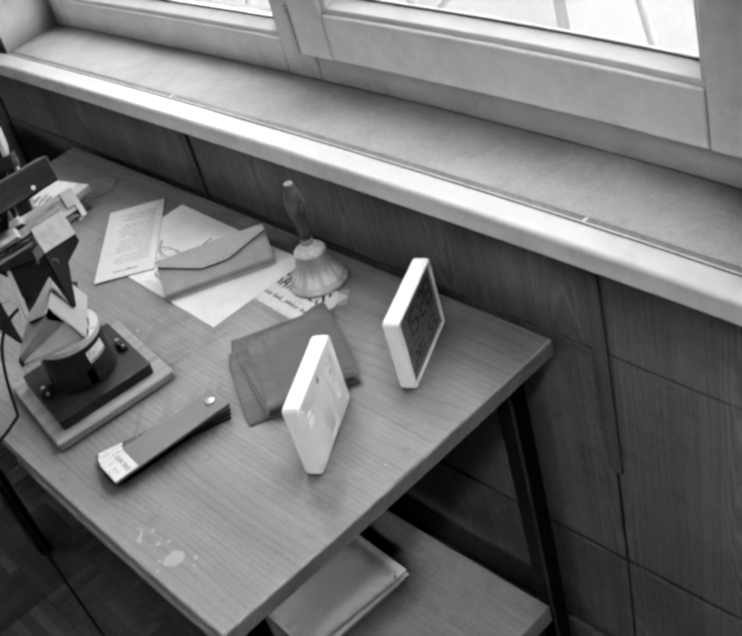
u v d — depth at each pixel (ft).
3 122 7.960
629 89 3.753
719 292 3.321
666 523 4.520
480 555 6.128
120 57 6.320
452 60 4.376
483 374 4.125
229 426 4.251
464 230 4.383
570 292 4.103
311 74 5.316
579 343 4.254
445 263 4.630
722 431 3.889
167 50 6.195
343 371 4.250
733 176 3.708
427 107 4.781
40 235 3.355
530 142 4.325
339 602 5.310
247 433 4.192
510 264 4.287
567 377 4.443
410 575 5.511
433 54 4.442
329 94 5.137
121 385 4.505
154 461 4.192
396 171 4.398
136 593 6.906
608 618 5.426
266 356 4.477
